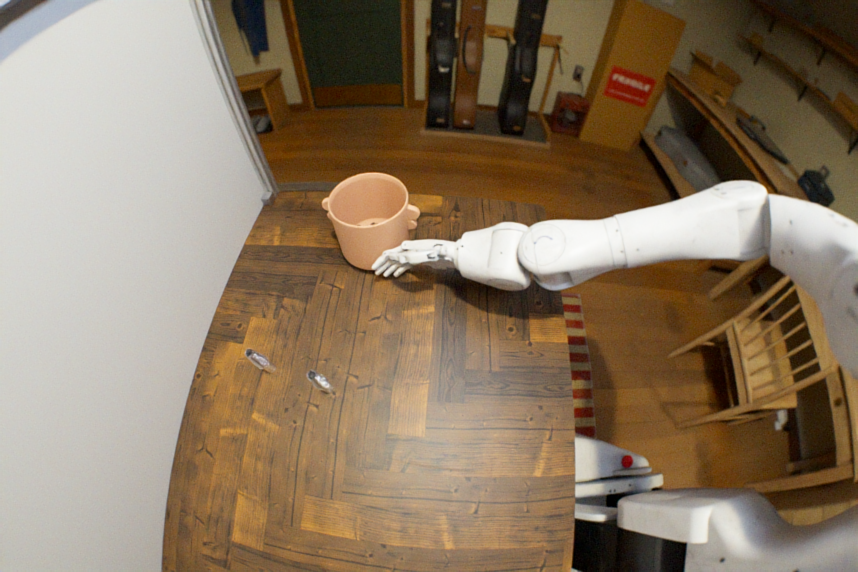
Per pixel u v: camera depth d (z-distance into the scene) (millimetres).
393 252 523
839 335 94
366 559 378
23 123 121
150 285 405
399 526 409
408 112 2330
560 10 1468
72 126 198
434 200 758
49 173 184
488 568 369
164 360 441
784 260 187
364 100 2333
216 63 431
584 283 1492
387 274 612
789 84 797
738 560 122
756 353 738
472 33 1515
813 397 819
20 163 136
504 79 1932
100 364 297
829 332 106
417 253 491
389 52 1942
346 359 553
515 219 730
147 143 344
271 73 1941
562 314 600
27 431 151
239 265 659
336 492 435
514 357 556
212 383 518
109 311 318
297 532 395
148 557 293
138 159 335
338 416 500
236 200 634
